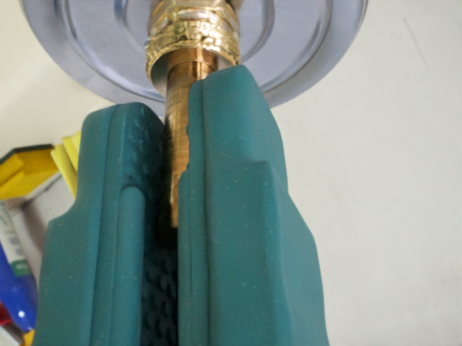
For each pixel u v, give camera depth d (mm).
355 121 573
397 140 549
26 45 599
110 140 107
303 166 620
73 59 149
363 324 610
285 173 117
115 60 150
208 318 81
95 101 767
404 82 534
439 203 535
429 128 528
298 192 631
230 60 124
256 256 83
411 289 569
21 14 584
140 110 117
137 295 90
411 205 552
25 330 854
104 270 92
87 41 144
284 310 77
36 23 139
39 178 834
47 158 830
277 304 77
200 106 103
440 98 517
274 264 81
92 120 112
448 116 515
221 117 99
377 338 603
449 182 526
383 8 534
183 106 116
